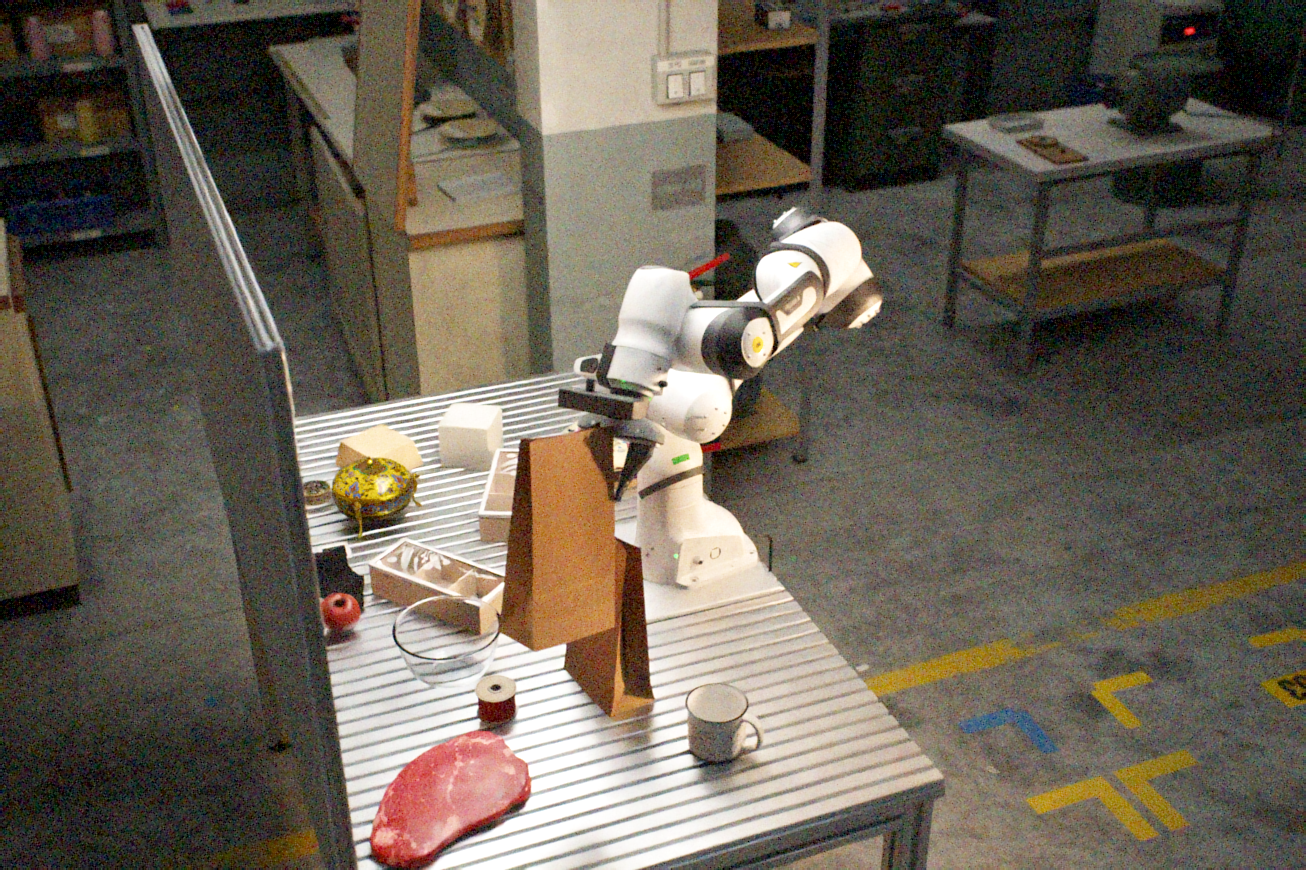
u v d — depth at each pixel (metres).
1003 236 6.180
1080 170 4.684
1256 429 4.677
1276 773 3.283
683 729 2.194
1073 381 4.991
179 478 4.500
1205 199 6.540
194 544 4.172
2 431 3.587
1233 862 3.049
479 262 3.853
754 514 4.271
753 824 2.018
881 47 6.378
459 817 2.013
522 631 1.990
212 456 2.880
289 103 5.739
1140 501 4.305
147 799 3.260
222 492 2.761
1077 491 4.359
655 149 3.625
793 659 2.339
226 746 3.411
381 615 2.470
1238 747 3.360
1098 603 3.860
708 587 2.499
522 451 1.925
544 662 2.341
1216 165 6.946
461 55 5.046
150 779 3.316
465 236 3.764
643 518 2.490
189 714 3.514
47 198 6.192
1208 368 5.063
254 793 3.272
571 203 3.607
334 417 3.091
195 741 3.428
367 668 2.334
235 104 6.341
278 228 6.382
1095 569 3.999
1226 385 4.949
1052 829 3.140
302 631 1.585
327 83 5.203
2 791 3.289
